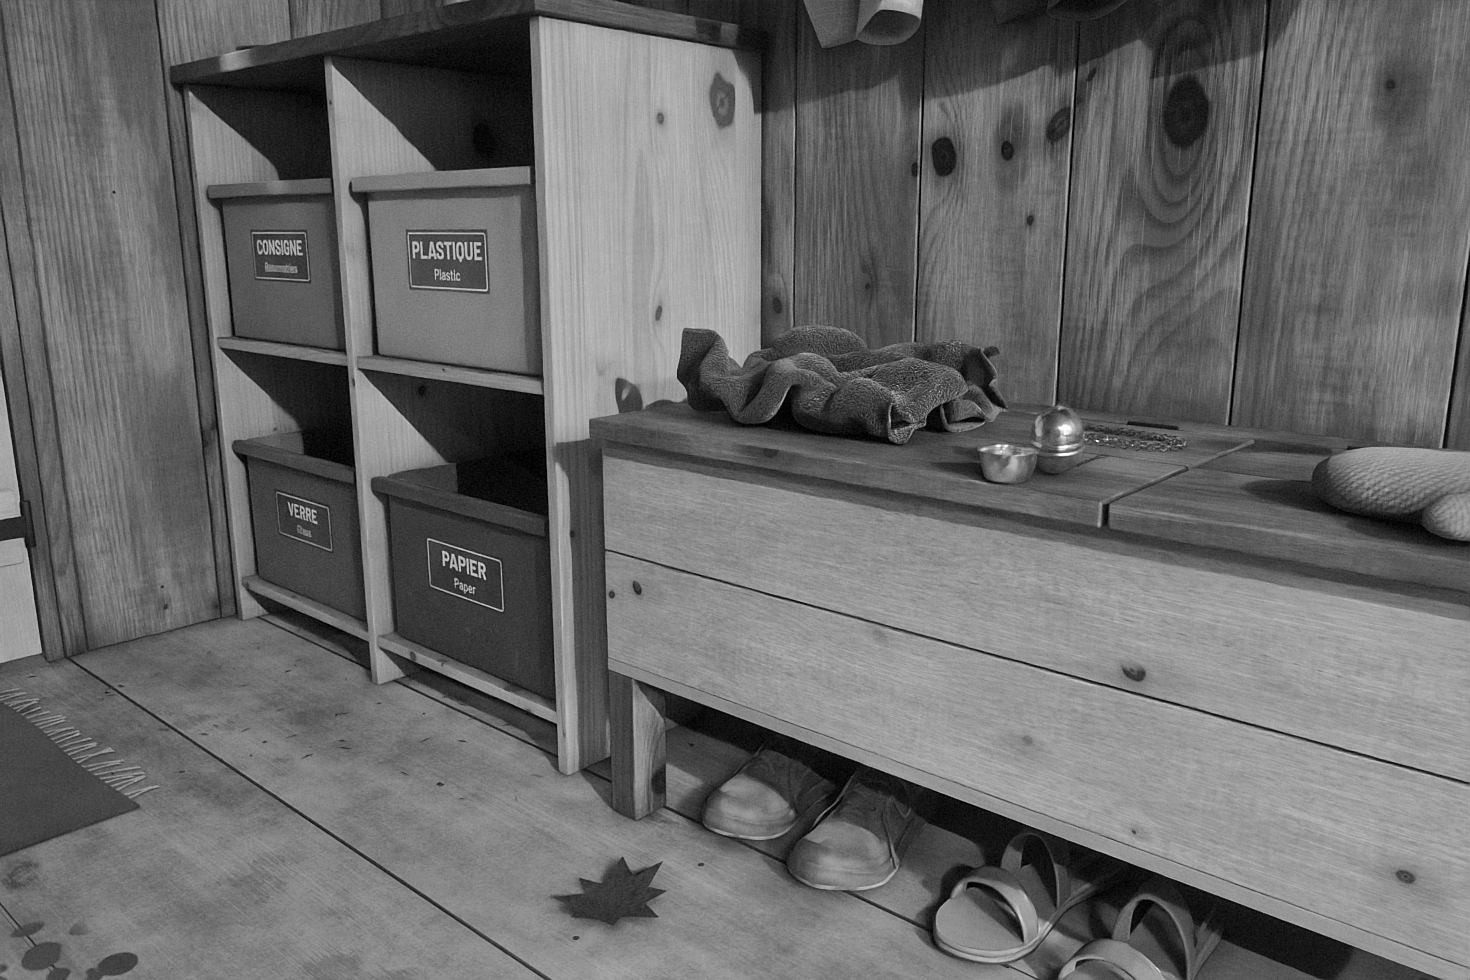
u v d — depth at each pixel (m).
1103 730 0.863
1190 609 0.802
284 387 1.909
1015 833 1.237
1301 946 1.042
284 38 1.862
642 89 1.297
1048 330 1.246
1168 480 0.880
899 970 1.010
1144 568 0.820
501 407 1.732
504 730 1.493
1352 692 0.739
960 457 0.970
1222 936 1.057
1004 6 1.156
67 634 1.742
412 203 1.419
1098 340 1.210
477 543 1.448
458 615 1.506
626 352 1.338
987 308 1.291
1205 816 0.820
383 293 1.497
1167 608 0.813
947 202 1.302
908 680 0.978
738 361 1.489
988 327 1.294
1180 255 1.138
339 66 1.462
